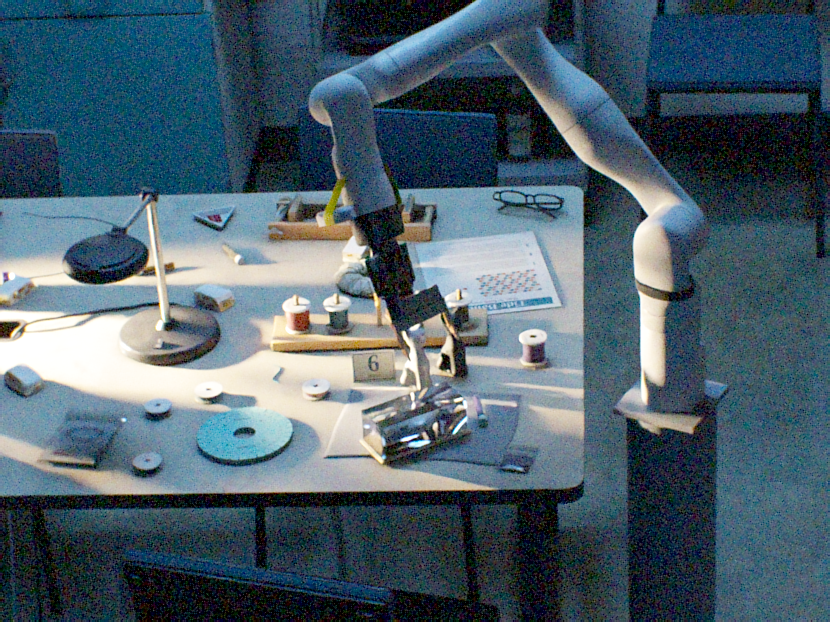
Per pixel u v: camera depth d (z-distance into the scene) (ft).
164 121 17.886
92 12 17.454
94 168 18.140
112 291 12.980
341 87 10.552
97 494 11.172
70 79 17.753
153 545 14.925
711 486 11.724
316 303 12.714
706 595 12.038
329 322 12.361
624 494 15.111
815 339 16.706
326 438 11.490
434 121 14.216
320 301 12.732
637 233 11.071
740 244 18.051
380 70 10.697
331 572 14.545
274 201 13.856
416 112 14.231
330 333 12.283
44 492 11.215
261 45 19.365
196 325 12.422
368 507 15.159
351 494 11.072
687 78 17.232
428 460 11.258
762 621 13.839
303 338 12.253
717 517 14.817
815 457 15.357
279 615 10.122
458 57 10.846
